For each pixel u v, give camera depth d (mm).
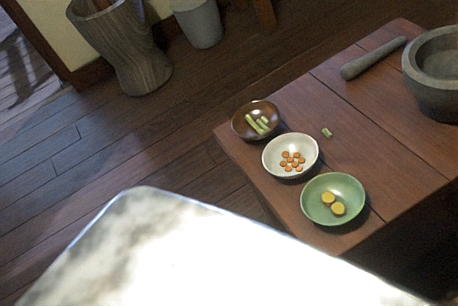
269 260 453
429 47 1033
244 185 1780
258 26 2459
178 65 2458
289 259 447
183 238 504
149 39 2219
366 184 1000
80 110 2473
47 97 2674
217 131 1261
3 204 2163
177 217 526
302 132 1159
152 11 2498
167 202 546
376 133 1083
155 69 2310
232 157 1188
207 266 471
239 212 1701
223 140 1230
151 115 2248
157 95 2340
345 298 405
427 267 1355
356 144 1080
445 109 987
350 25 2215
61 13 2281
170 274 479
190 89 2285
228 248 477
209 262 473
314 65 2108
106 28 2020
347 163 1053
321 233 958
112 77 2589
